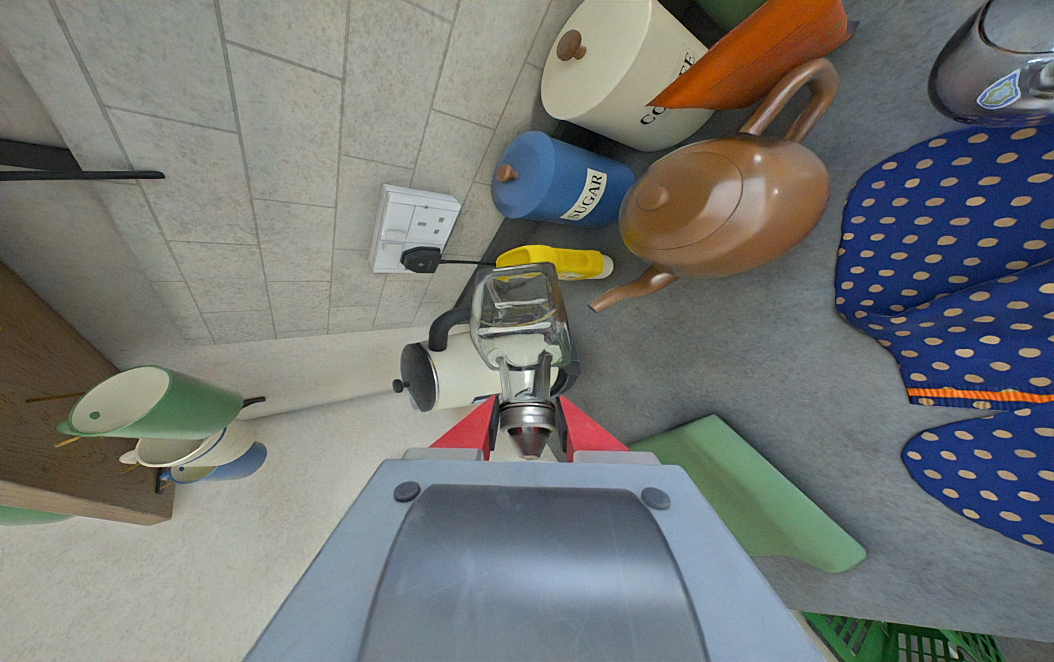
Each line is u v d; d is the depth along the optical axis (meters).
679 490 0.075
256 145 0.277
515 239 0.512
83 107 0.220
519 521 0.050
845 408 0.245
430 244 0.423
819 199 0.202
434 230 0.404
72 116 0.222
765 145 0.200
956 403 0.202
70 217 0.279
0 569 0.489
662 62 0.233
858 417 0.240
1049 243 0.173
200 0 0.199
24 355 0.297
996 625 0.200
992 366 0.191
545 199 0.311
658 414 0.373
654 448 0.373
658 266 0.270
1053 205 0.171
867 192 0.224
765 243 0.213
